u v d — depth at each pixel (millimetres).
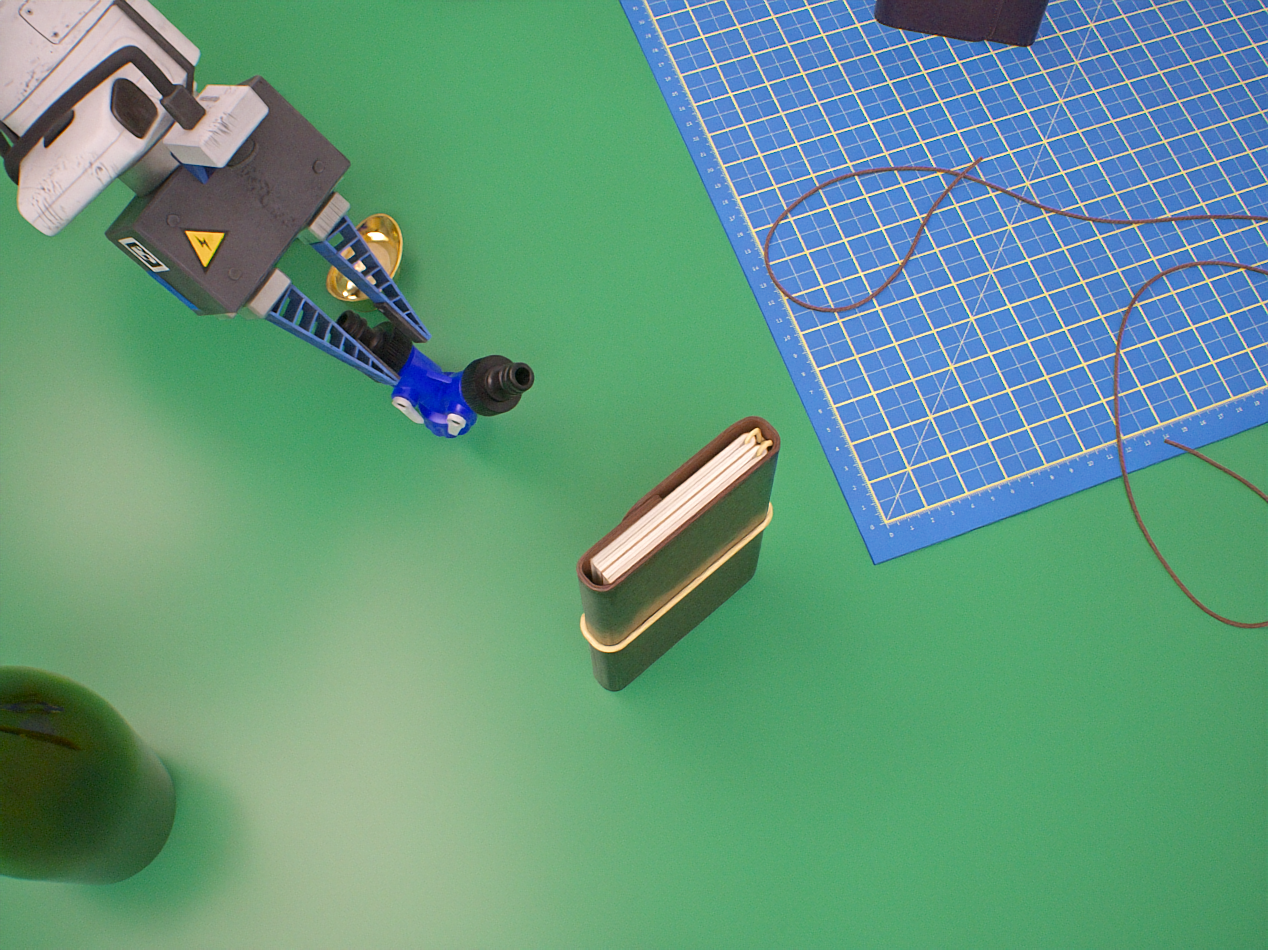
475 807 731
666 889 713
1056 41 920
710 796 732
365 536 791
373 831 726
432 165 888
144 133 599
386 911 710
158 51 630
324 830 727
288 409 822
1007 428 809
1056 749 738
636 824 726
